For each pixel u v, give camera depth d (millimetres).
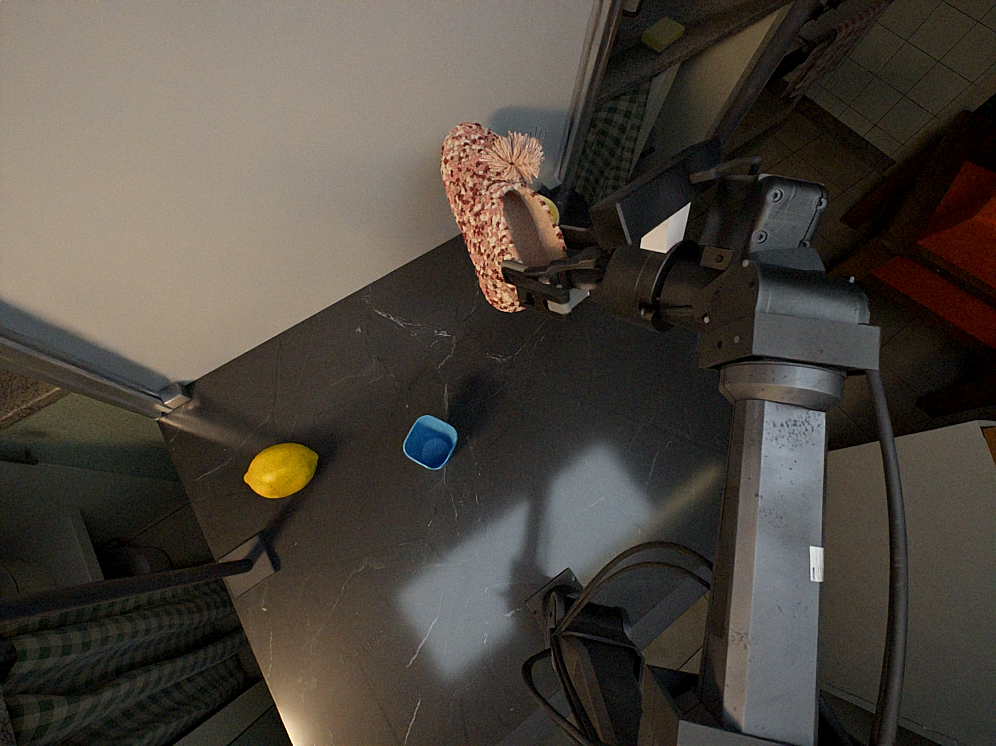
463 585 608
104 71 342
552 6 538
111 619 852
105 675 883
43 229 406
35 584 940
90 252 448
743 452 220
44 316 474
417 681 567
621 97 1117
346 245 668
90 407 852
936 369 1726
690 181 302
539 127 712
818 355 209
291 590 603
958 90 1732
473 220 489
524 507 648
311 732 545
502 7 500
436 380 719
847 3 1391
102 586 359
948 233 1213
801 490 210
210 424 687
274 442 678
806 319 213
